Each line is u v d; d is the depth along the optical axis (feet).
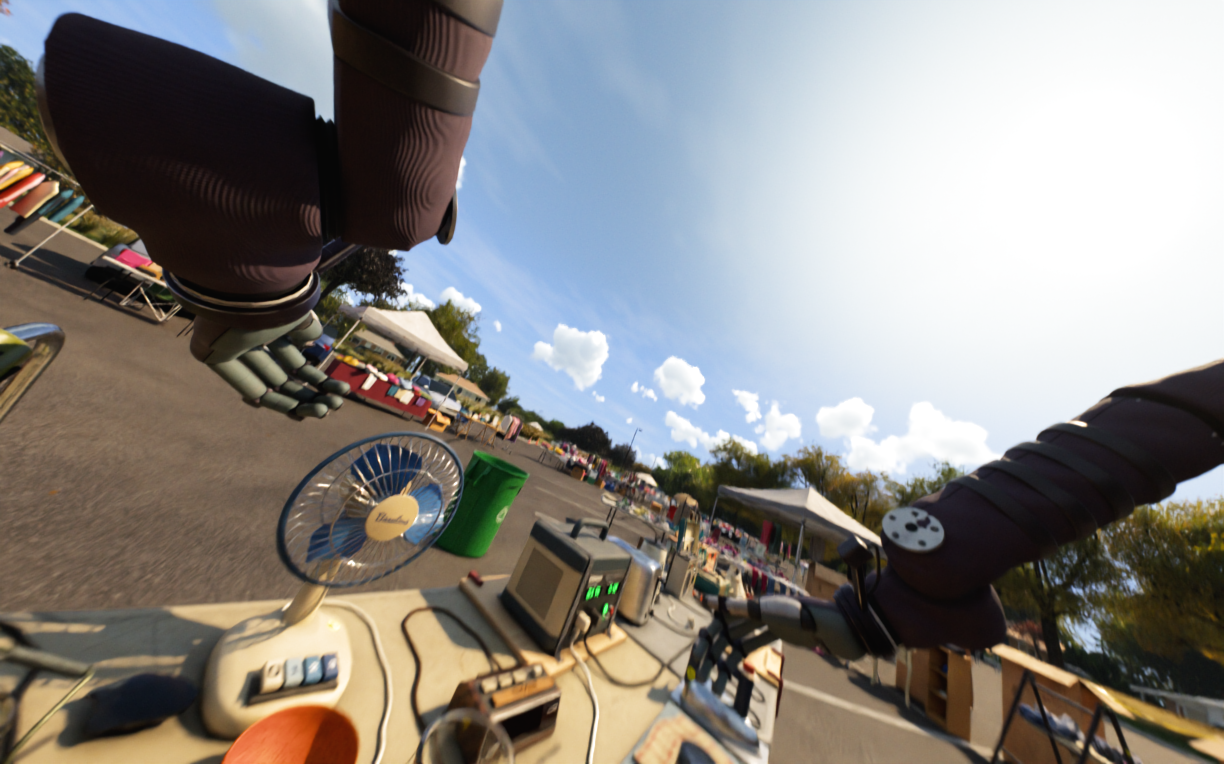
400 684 1.487
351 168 0.442
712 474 163.536
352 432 15.034
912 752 8.248
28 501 3.728
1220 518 52.908
